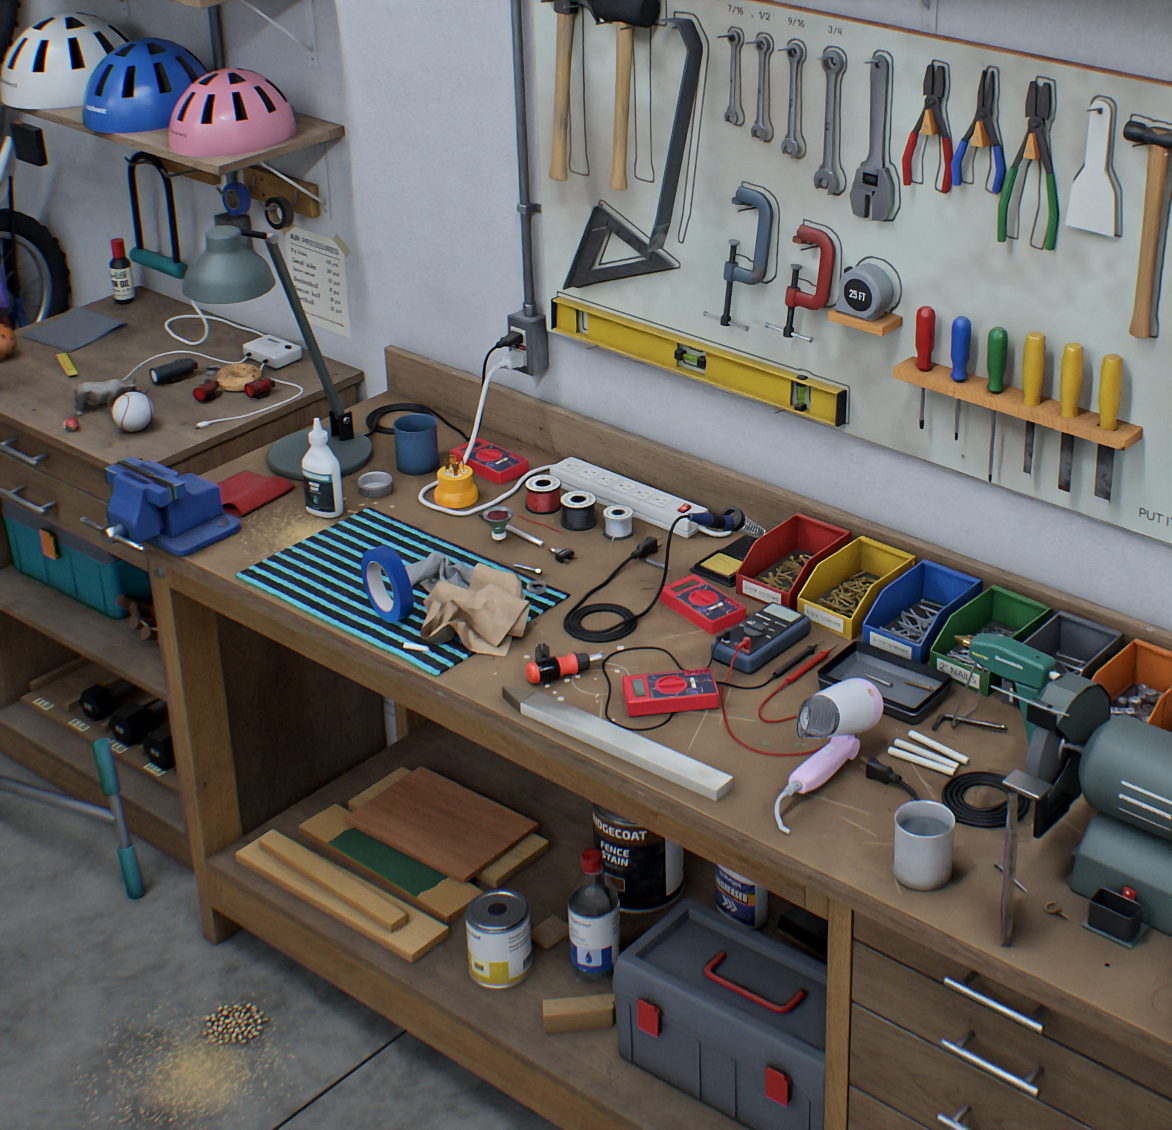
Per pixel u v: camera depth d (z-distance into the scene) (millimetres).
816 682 3065
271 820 3894
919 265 3093
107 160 4373
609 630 3181
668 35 3254
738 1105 3189
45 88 3928
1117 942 2543
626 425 3637
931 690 3039
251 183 4054
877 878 2657
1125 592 3076
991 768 2871
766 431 3429
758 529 3407
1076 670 3071
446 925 3625
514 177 3608
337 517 3518
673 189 3294
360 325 4017
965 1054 2629
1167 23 2728
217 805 3779
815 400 3295
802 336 3235
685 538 3454
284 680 4116
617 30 3253
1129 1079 2527
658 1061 3273
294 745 4187
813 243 3208
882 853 2702
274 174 4008
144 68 3812
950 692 3041
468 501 3548
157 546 3435
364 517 3509
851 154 3105
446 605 3163
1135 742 2572
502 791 3976
